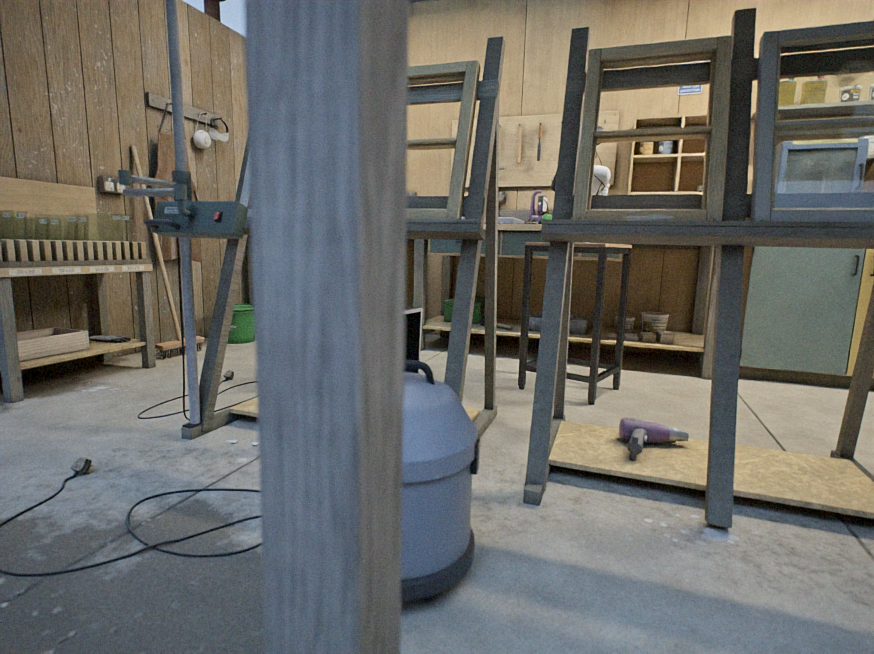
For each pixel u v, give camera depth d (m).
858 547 1.315
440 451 0.982
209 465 1.681
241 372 2.868
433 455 0.972
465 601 1.071
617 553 1.255
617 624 1.019
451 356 1.672
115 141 3.048
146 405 2.263
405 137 0.448
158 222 1.544
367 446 0.424
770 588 1.143
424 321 3.583
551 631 0.995
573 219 1.580
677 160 3.294
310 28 0.366
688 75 1.593
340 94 0.366
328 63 0.365
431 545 1.008
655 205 1.555
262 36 0.380
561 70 3.640
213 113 3.749
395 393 0.471
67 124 2.784
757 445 1.989
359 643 0.439
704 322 3.567
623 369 3.191
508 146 3.814
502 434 2.027
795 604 1.094
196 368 1.889
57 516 1.356
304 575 0.441
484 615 1.032
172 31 1.691
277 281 0.407
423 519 0.991
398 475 0.493
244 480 1.582
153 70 3.253
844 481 1.553
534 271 3.907
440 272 4.161
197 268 3.709
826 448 1.980
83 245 2.525
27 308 2.665
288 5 0.369
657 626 1.017
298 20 0.368
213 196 3.801
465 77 1.787
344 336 0.393
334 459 0.413
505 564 1.199
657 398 2.583
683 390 2.746
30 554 1.194
